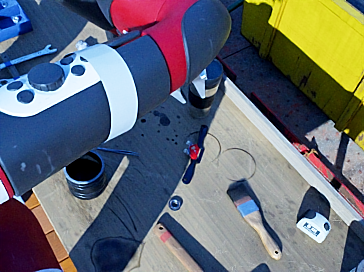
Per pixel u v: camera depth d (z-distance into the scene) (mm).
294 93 2446
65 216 1083
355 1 2245
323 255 1072
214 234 1083
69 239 1050
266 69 2538
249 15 2401
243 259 1052
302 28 2104
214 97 1219
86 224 1075
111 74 385
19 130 345
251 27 2434
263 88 2451
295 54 2228
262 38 2395
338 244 1091
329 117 2224
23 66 1357
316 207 1146
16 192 363
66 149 373
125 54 400
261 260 1053
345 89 2045
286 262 1055
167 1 474
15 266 639
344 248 1086
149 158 1197
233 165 1203
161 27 433
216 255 1053
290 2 2094
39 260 662
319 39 2042
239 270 1036
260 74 2512
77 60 388
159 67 415
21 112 349
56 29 1462
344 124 2113
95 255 1032
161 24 437
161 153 1209
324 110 2233
